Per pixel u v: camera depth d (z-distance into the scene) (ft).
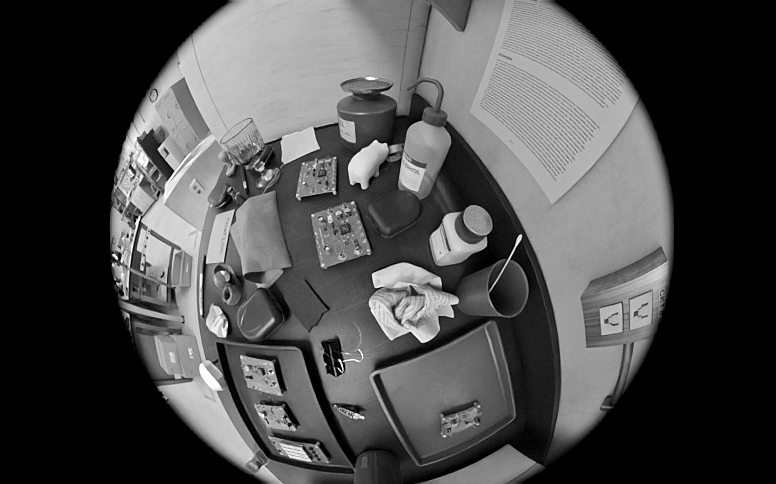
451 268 0.863
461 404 0.521
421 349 0.677
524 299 0.512
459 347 0.676
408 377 0.602
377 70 0.985
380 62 0.917
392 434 0.432
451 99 0.885
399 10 0.457
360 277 0.808
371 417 0.486
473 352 0.662
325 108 1.194
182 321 1.942
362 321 0.718
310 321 0.672
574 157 0.315
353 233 0.856
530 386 0.476
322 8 0.318
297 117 1.162
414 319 0.639
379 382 0.577
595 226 0.294
